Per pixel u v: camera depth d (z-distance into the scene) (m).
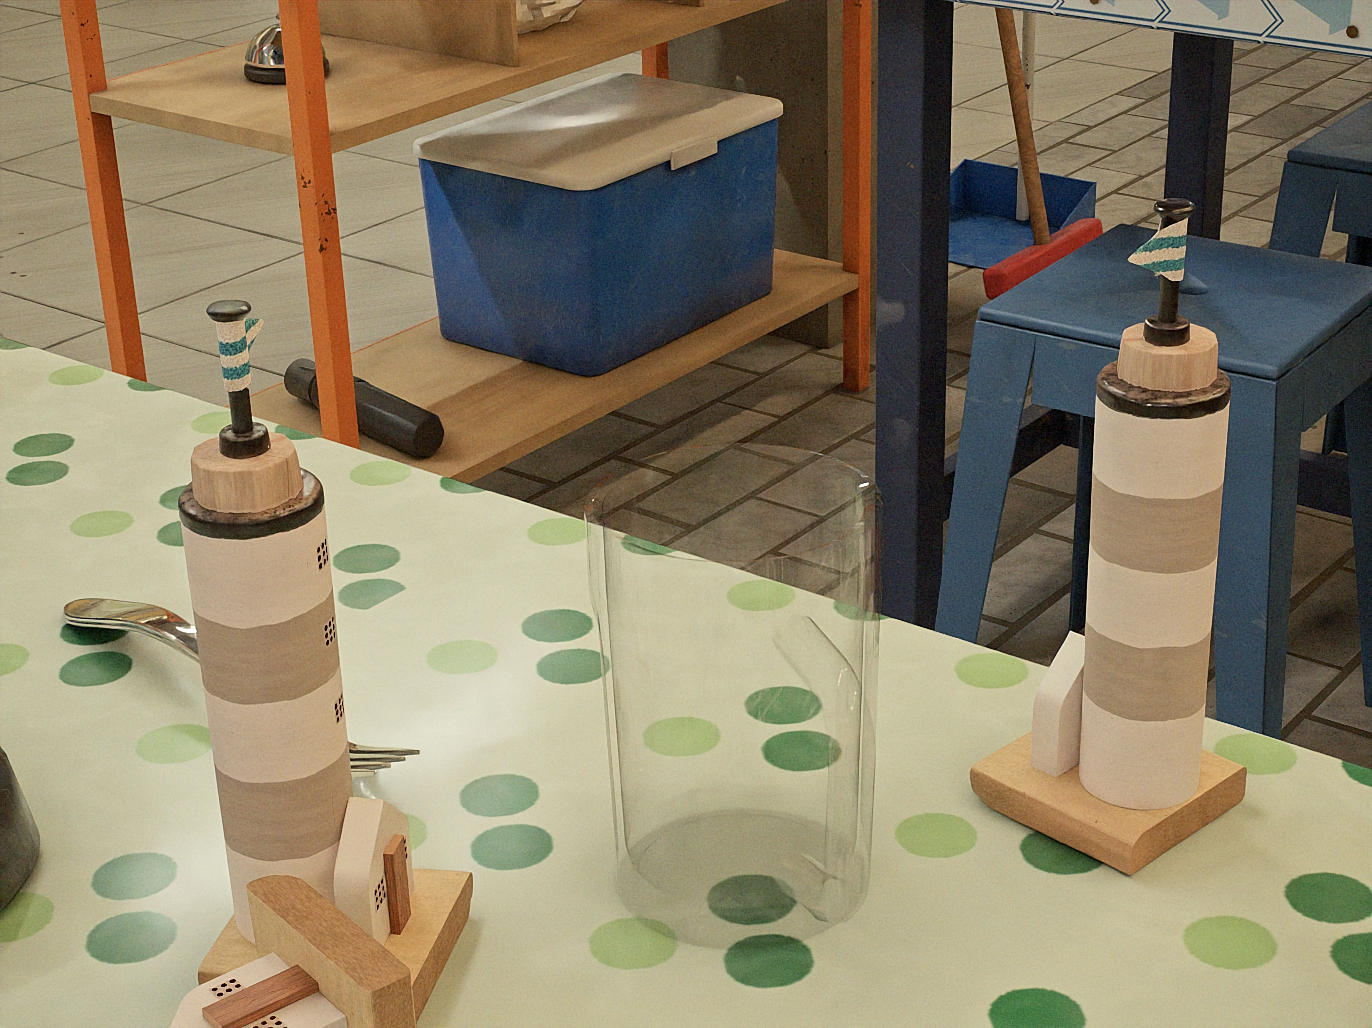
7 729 0.806
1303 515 2.645
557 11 2.488
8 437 1.041
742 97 2.806
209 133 2.228
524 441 2.495
